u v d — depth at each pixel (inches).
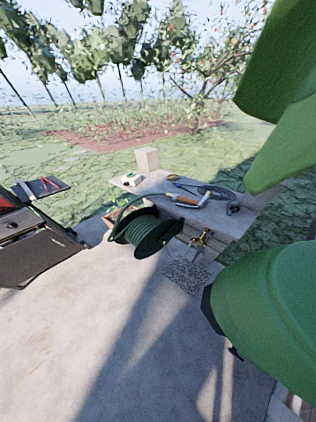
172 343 34.83
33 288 45.89
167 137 232.79
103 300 42.65
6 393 29.49
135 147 194.05
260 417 26.56
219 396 28.53
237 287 18.27
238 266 21.36
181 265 50.68
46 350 34.42
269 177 13.35
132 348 34.31
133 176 25.56
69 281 47.38
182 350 33.83
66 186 37.42
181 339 35.36
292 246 16.55
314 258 15.05
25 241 36.53
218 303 23.04
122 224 32.21
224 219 18.75
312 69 8.54
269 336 13.10
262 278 15.29
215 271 48.81
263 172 13.47
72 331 37.12
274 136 11.56
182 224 36.62
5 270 37.56
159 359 32.76
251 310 15.10
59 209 85.62
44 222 37.36
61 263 52.68
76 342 35.41
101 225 68.00
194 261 51.97
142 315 39.47
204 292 42.16
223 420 26.41
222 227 17.62
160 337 35.76
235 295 18.11
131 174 25.85
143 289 44.81
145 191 24.86
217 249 34.73
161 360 32.63
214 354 33.17
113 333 36.59
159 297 42.91
